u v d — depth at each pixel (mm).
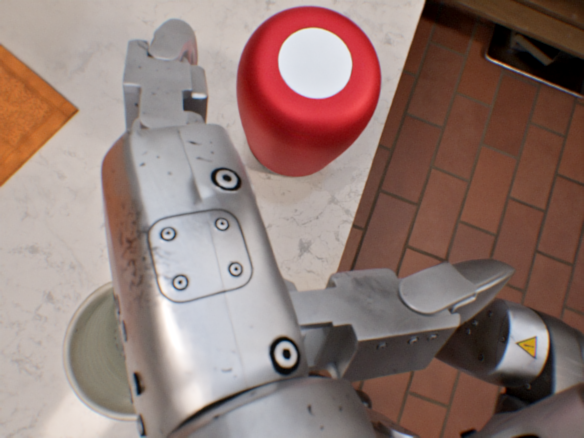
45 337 310
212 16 360
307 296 125
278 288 104
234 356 91
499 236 1213
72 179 328
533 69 1301
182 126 121
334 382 92
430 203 1202
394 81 371
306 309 121
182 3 358
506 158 1250
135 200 101
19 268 314
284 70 237
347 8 376
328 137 245
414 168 1211
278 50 238
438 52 1272
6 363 304
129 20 351
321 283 339
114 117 338
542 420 86
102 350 289
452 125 1244
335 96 239
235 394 89
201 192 106
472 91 1267
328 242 344
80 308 240
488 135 1253
